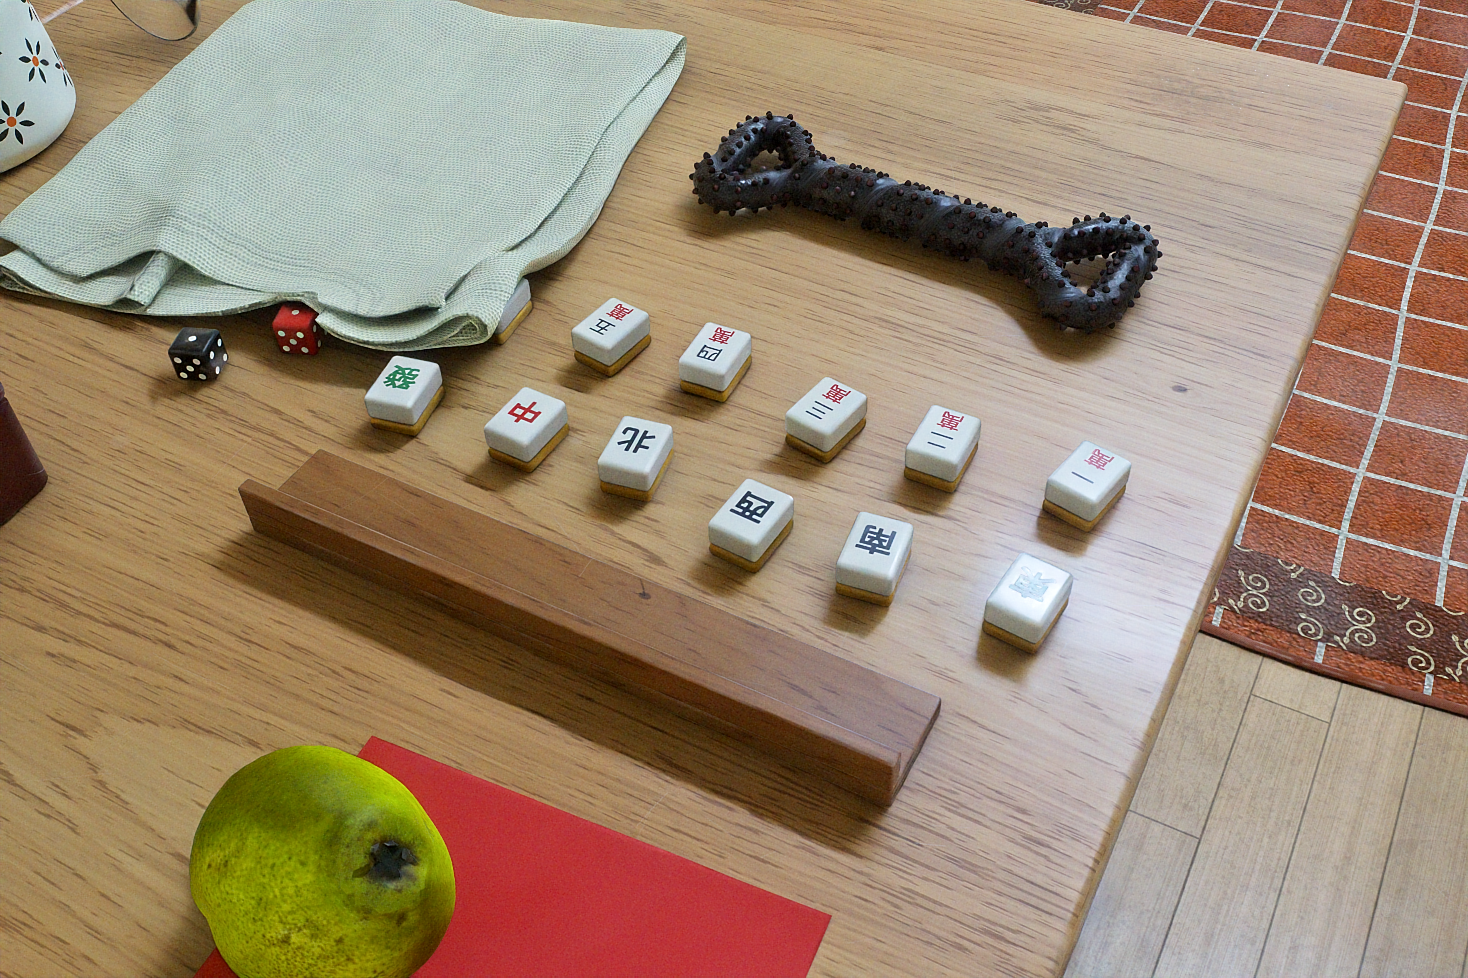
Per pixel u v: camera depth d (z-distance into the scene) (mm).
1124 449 538
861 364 575
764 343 585
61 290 612
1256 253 620
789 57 745
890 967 398
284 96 700
